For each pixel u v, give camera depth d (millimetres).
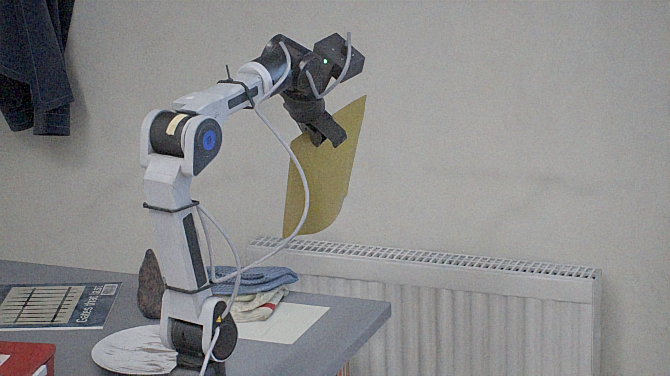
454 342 2913
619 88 2769
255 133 3054
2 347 2332
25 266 2877
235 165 3090
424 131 2925
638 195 2811
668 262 2825
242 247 3136
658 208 2804
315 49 2348
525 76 2825
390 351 2965
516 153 2872
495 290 2851
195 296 2127
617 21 2737
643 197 2809
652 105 2756
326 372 2384
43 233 3301
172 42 3064
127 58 3111
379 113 2948
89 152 3204
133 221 3212
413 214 2981
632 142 2788
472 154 2904
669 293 2841
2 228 3335
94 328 2569
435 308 2911
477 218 2936
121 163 3183
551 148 2845
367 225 3022
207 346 2137
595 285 2796
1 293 2729
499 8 2808
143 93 3120
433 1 2849
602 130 2802
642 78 2749
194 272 2115
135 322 2593
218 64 3042
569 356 2836
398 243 3009
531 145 2857
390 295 2932
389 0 2879
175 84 3088
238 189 3102
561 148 2838
